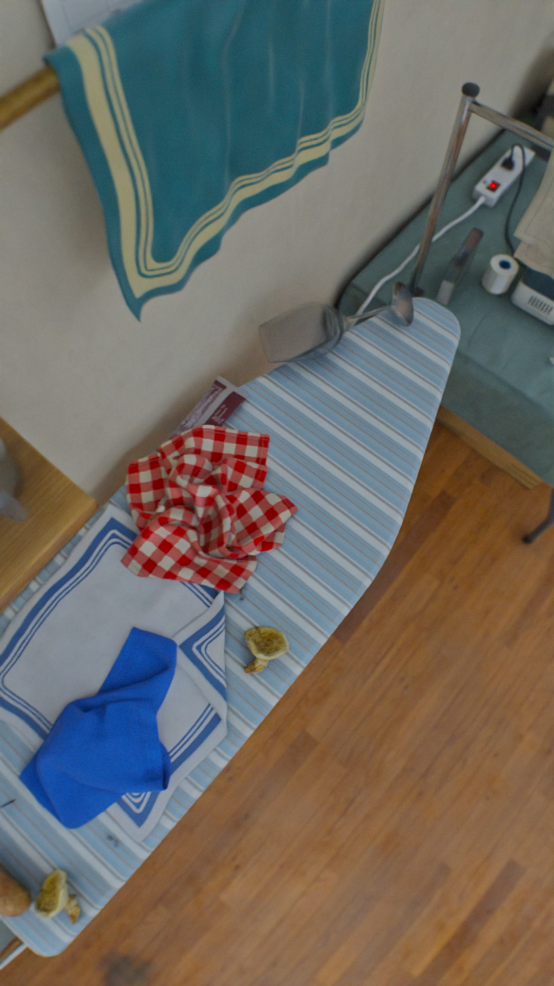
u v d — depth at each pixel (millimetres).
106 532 719
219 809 1384
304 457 747
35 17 289
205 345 766
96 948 1270
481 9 709
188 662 662
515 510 1621
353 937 1270
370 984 1228
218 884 1323
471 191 1080
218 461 748
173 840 1360
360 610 1540
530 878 1298
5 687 657
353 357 796
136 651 665
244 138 414
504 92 1025
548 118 1069
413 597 1547
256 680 656
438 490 1648
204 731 637
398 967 1240
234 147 416
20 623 682
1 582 428
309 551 705
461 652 1495
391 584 1561
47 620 684
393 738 1429
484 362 945
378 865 1327
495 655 1489
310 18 355
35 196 394
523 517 1613
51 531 441
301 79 400
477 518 1616
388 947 1259
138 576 696
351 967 1245
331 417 766
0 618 689
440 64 743
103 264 505
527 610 1525
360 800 1382
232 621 679
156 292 457
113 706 628
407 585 1559
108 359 609
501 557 1577
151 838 601
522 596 1538
